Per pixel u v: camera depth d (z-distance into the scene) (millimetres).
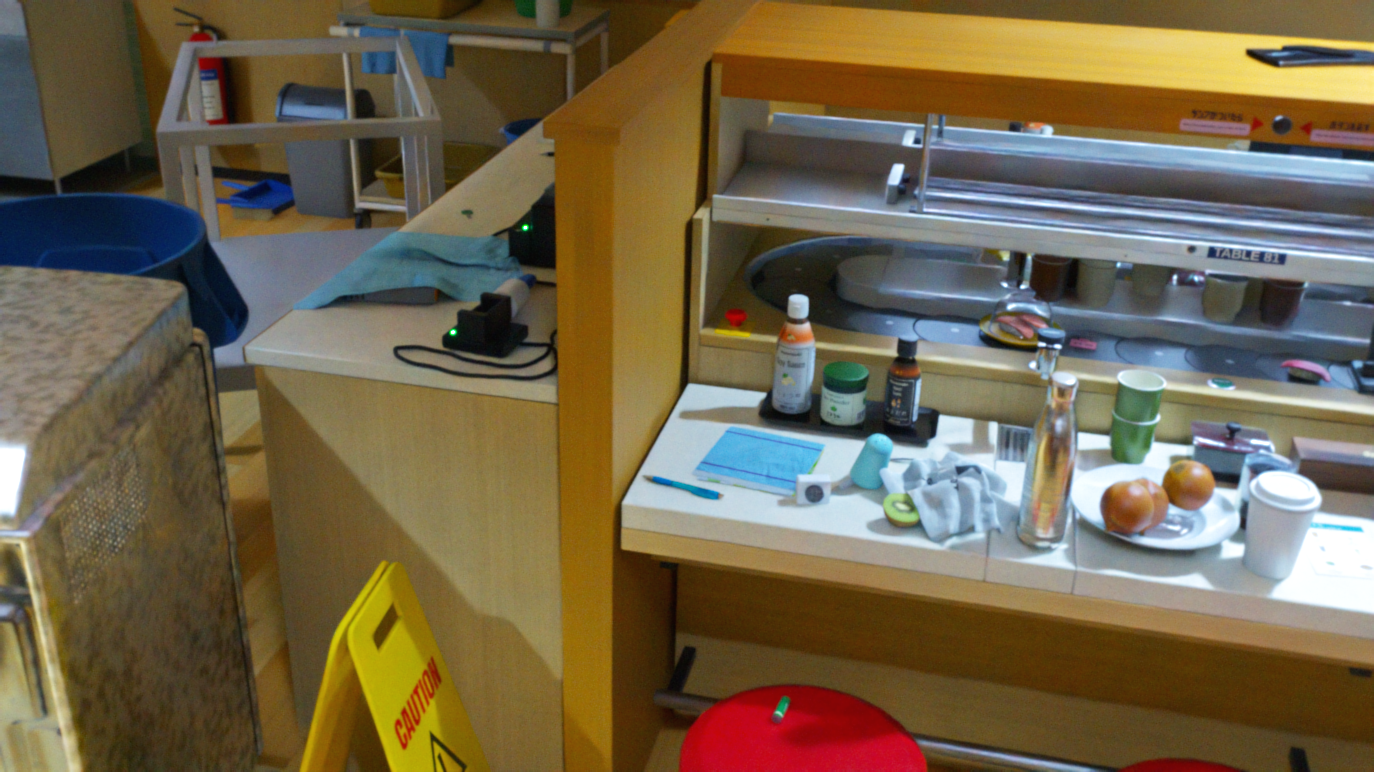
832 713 2054
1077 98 2227
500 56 5297
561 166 1881
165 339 2079
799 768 1943
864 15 2670
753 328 2462
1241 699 2419
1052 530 1971
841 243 2936
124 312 2060
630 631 2330
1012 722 2552
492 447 2149
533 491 2165
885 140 2821
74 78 5369
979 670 2522
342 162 5283
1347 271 2193
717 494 2098
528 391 2091
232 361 3607
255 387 3617
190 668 2196
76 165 5444
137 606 1987
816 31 2517
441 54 4737
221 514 2301
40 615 1725
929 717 2591
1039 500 1954
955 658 2523
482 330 2147
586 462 2072
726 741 1991
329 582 2342
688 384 2466
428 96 3652
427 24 4777
